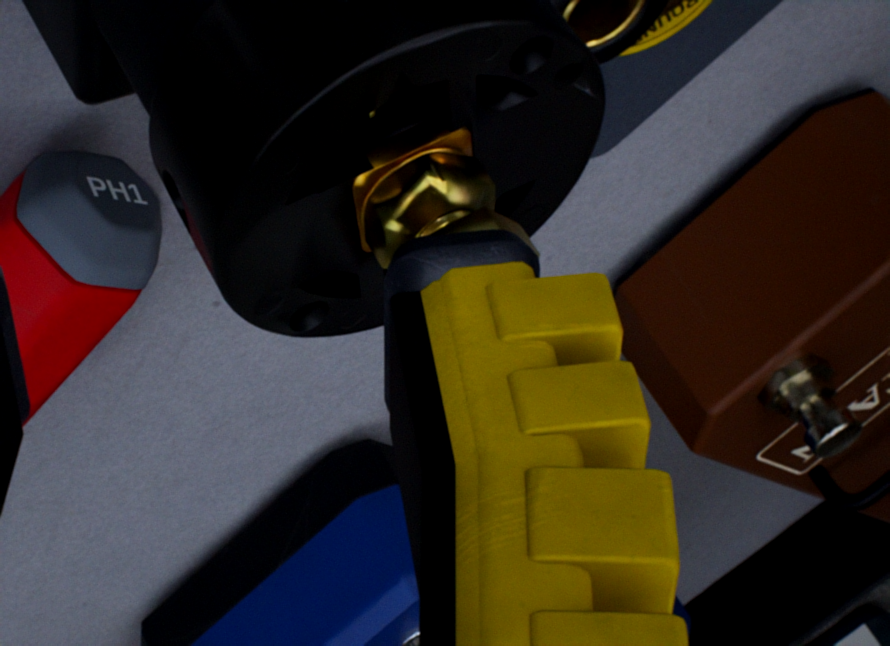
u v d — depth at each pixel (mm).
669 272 423
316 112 189
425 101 205
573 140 213
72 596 440
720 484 556
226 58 196
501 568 150
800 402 406
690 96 396
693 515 565
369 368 422
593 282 171
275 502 439
